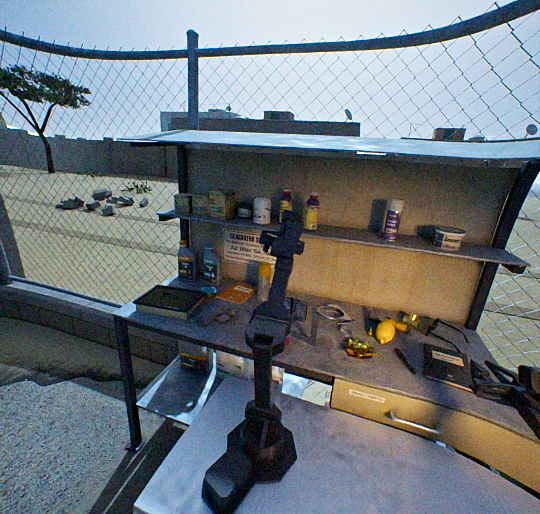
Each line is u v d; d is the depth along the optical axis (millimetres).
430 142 1200
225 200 1407
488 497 837
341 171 1384
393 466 847
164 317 1315
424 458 880
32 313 2584
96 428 1693
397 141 1204
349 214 1429
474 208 1254
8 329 2539
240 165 1533
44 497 1451
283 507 734
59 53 1822
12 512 1440
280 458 836
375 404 1014
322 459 850
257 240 1628
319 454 864
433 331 1336
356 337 1258
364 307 1519
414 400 962
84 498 1420
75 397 1888
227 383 1116
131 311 1345
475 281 1336
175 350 2137
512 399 735
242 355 1160
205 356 1699
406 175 1302
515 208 1179
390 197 1349
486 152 948
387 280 1464
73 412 1788
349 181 1385
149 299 1386
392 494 786
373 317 1367
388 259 1433
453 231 1147
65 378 2034
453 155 887
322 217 1475
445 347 1222
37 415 1784
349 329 1314
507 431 897
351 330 1307
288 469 811
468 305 1376
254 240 1634
